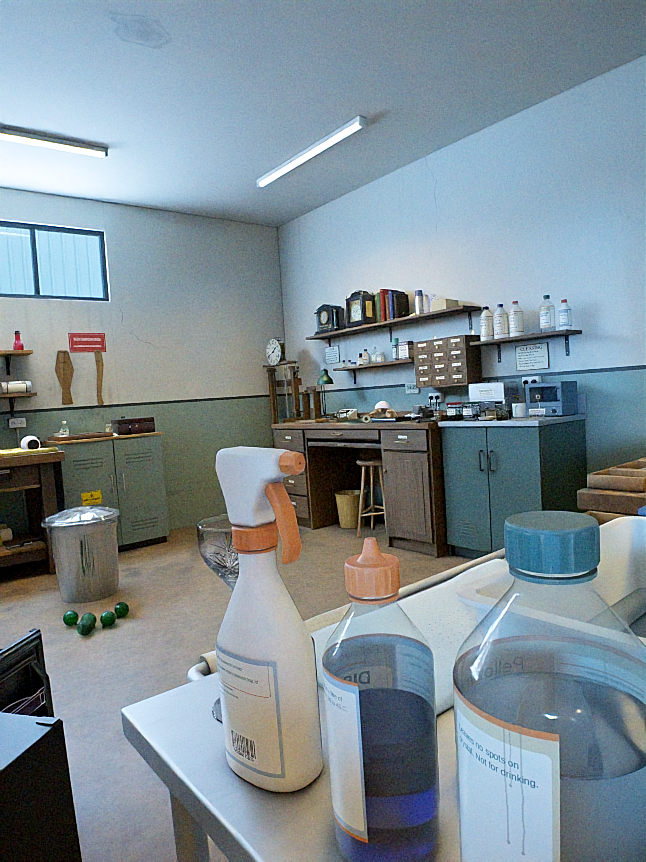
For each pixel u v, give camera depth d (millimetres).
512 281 3812
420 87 3275
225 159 4103
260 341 5732
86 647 2670
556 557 223
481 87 3309
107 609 3177
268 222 5666
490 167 3853
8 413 4305
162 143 3767
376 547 351
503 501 3383
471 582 492
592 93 3263
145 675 2353
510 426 3321
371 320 4780
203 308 5334
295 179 4585
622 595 627
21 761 1005
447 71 3117
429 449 3707
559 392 3359
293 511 419
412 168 4387
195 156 4012
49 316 4485
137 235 4929
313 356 5574
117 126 3481
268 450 420
